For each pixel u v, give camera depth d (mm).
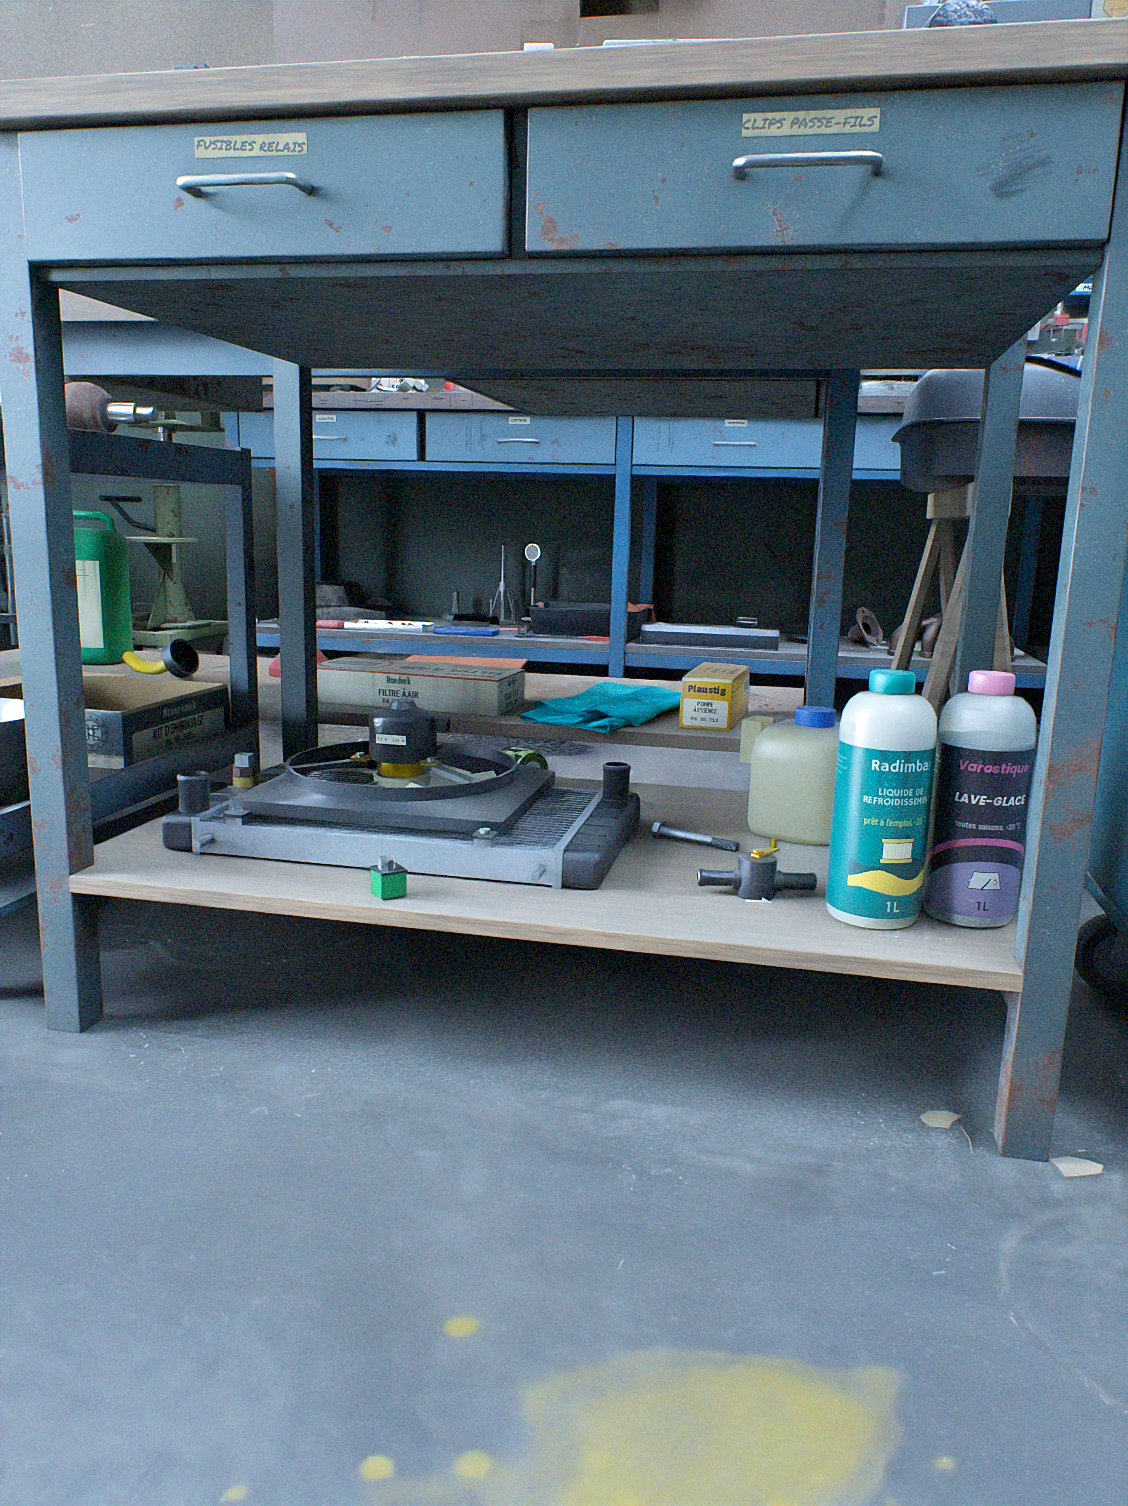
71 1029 1137
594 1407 677
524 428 3193
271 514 4110
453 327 1173
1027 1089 945
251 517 1610
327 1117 993
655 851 1240
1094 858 1242
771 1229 853
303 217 919
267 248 931
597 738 1682
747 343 1221
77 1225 834
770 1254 824
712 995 1274
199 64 953
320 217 916
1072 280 874
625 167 861
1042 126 798
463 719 1725
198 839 1150
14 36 1597
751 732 1347
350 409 3301
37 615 1052
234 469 1553
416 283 957
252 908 1066
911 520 3655
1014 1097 948
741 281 912
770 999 1268
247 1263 797
